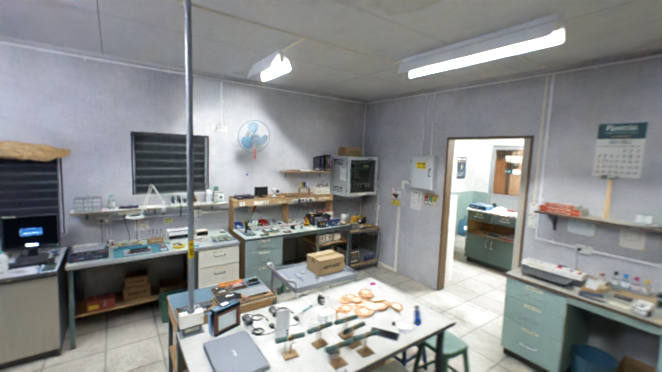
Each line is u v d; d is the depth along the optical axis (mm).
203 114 3729
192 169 1674
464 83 3739
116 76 3210
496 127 3461
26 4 2074
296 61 3095
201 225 3846
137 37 2597
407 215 4542
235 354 1546
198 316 1762
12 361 2494
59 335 2609
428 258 4260
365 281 2547
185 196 3706
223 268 3402
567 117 2928
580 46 2444
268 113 4205
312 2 1862
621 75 2621
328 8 1931
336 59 2979
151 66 3377
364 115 5185
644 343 2560
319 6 1909
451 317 3476
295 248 4675
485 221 5074
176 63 3354
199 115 3704
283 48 2717
